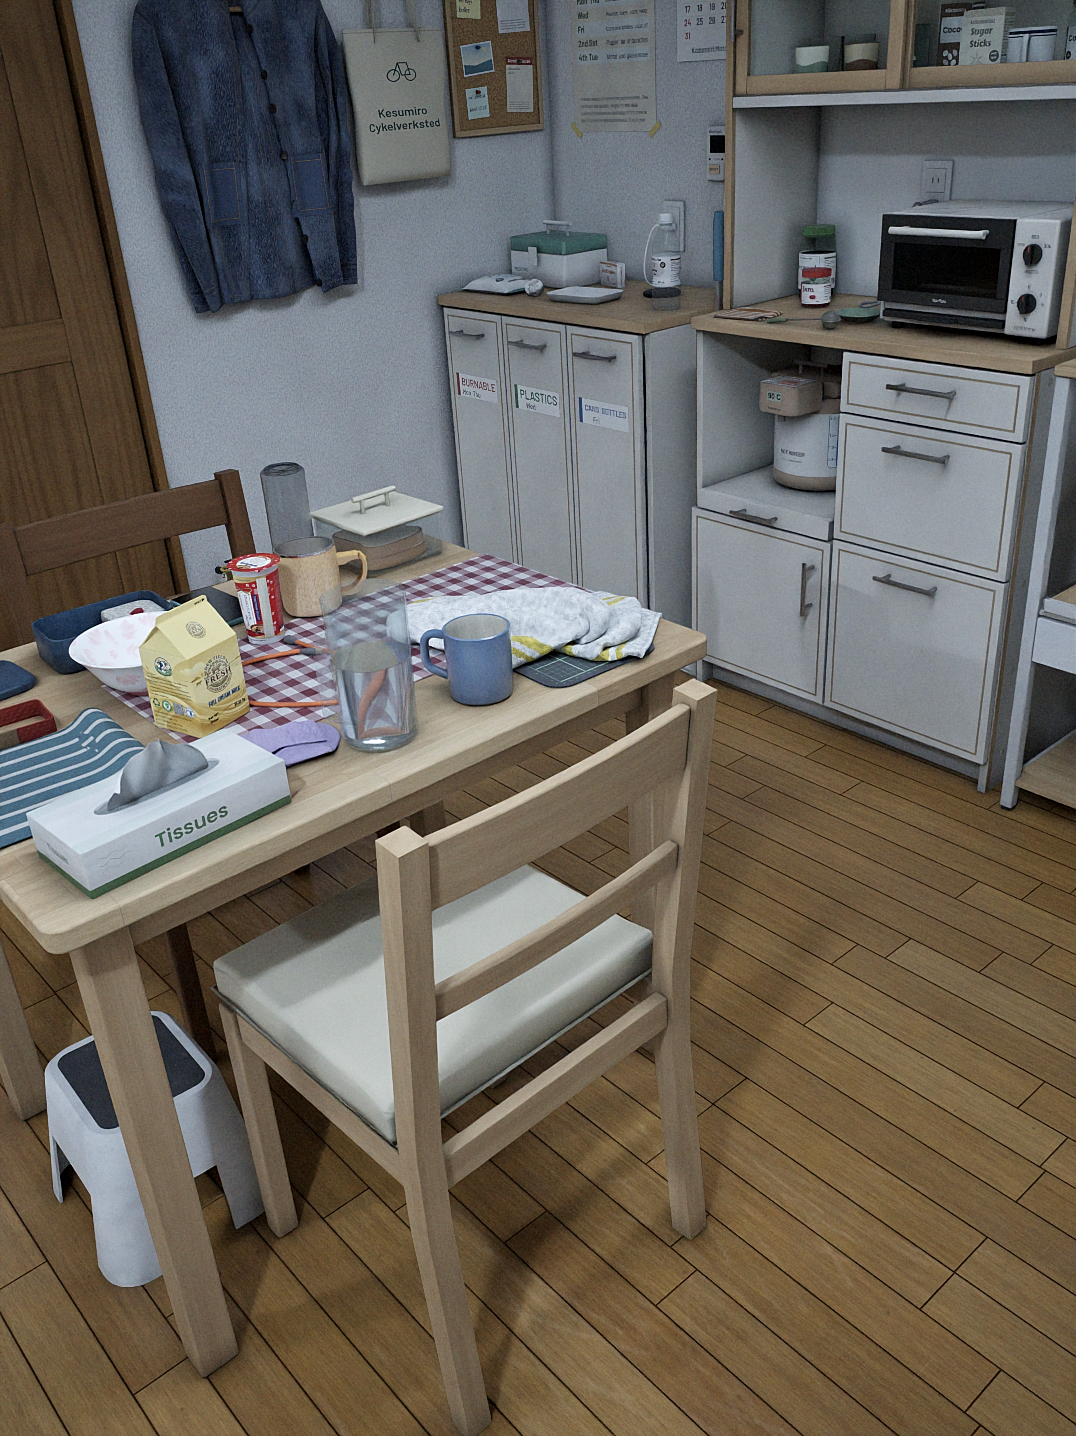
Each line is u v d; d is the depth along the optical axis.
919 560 2.482
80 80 2.569
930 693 2.563
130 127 2.672
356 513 1.936
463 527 3.579
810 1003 2.035
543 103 3.349
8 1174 1.806
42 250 2.653
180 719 1.463
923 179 2.608
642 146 3.172
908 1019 1.988
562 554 3.280
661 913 1.432
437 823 2.278
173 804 1.228
